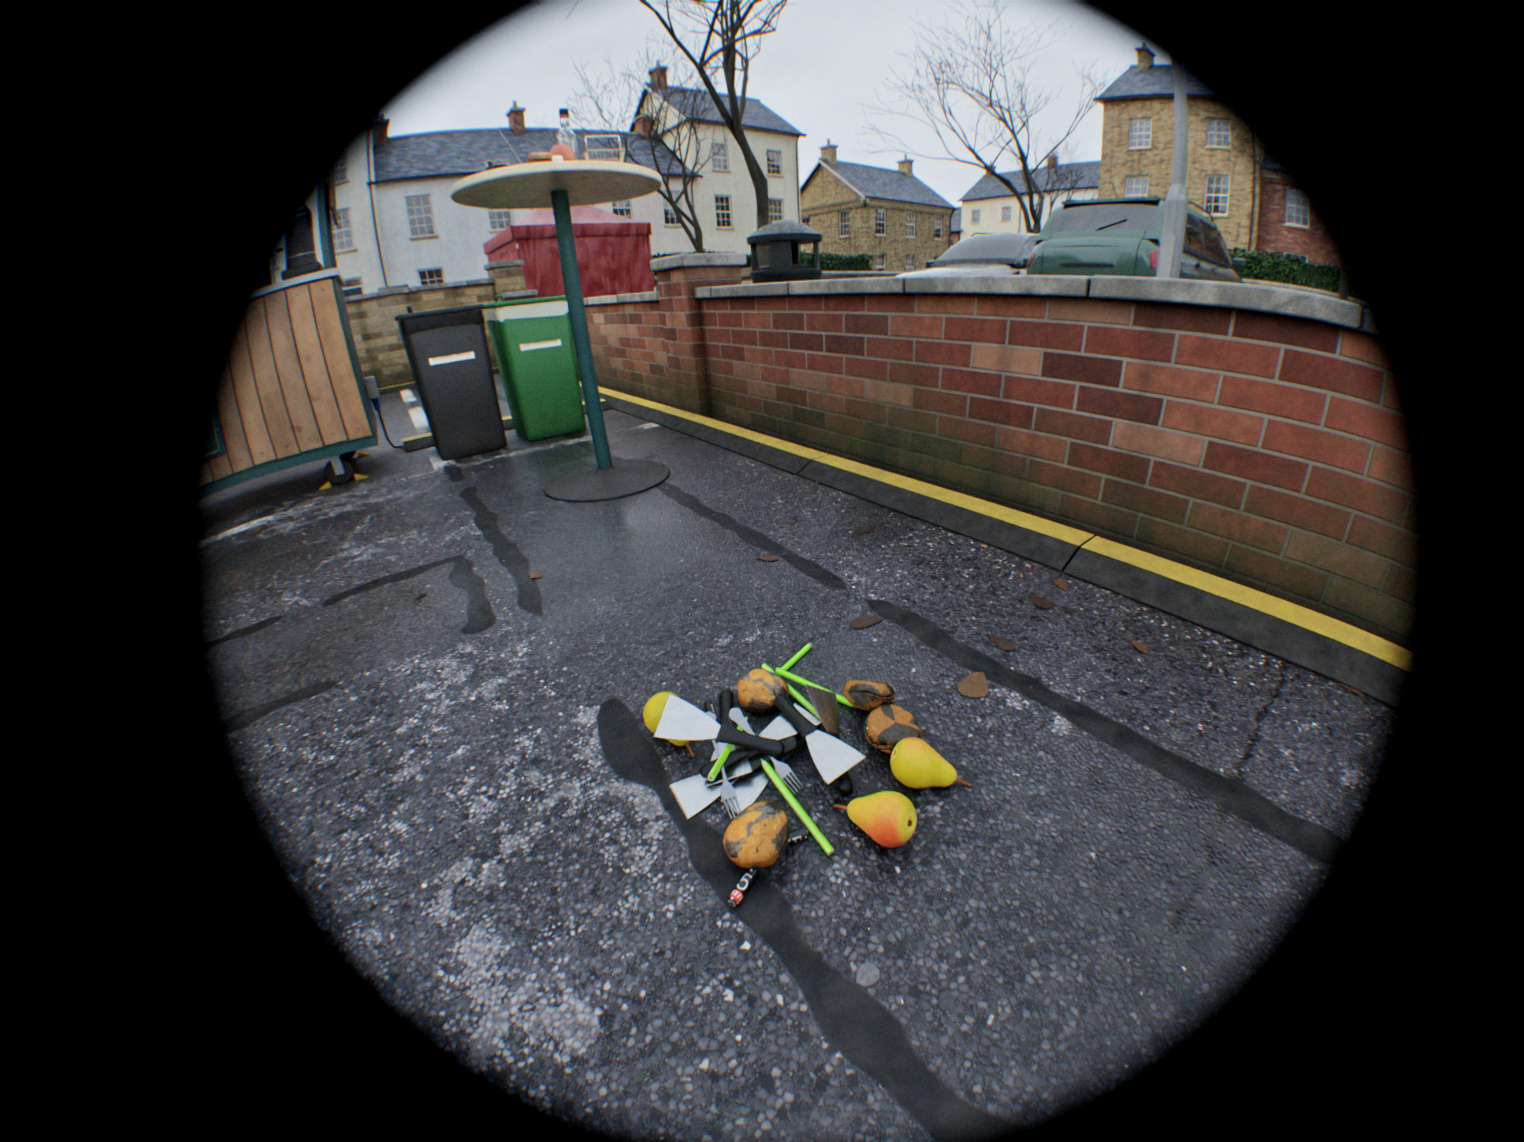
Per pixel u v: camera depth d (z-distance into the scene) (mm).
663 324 2876
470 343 2334
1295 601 1090
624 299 3236
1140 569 1205
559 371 2644
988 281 1419
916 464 1870
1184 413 1171
